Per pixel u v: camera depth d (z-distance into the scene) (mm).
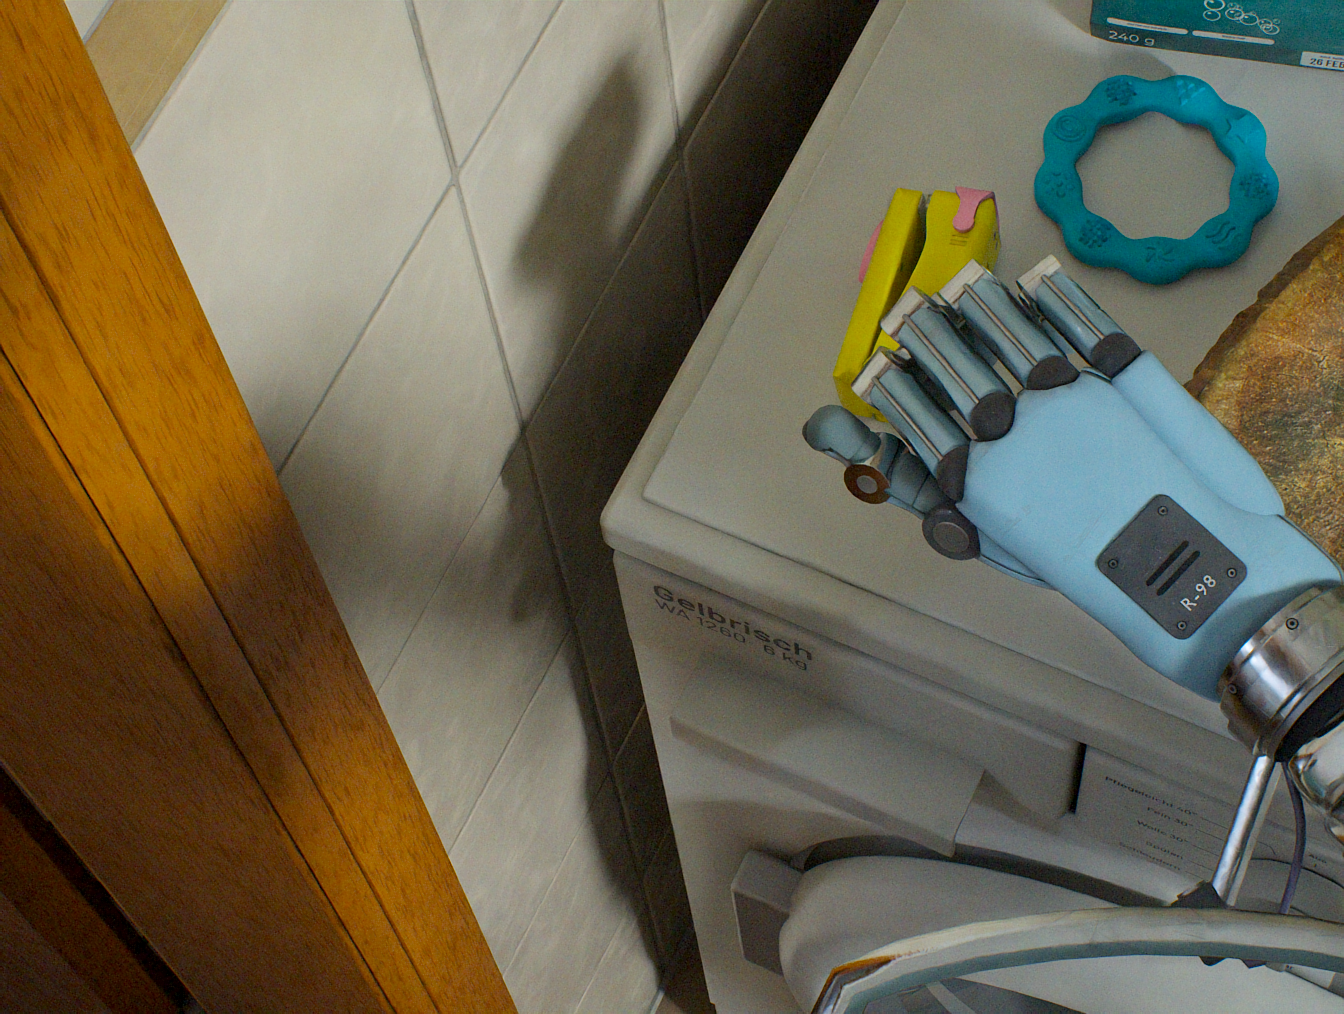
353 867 1100
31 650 952
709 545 1122
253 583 894
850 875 1342
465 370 1089
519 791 1394
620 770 1572
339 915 1119
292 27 838
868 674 1134
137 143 778
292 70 849
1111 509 937
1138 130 1189
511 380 1148
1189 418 939
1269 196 1157
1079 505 939
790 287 1168
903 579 1107
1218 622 935
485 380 1115
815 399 1144
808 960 1400
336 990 1251
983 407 946
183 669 884
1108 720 1079
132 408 767
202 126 809
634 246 1230
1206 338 1144
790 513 1123
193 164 812
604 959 1720
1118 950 438
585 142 1119
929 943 441
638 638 1224
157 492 805
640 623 1206
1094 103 1183
